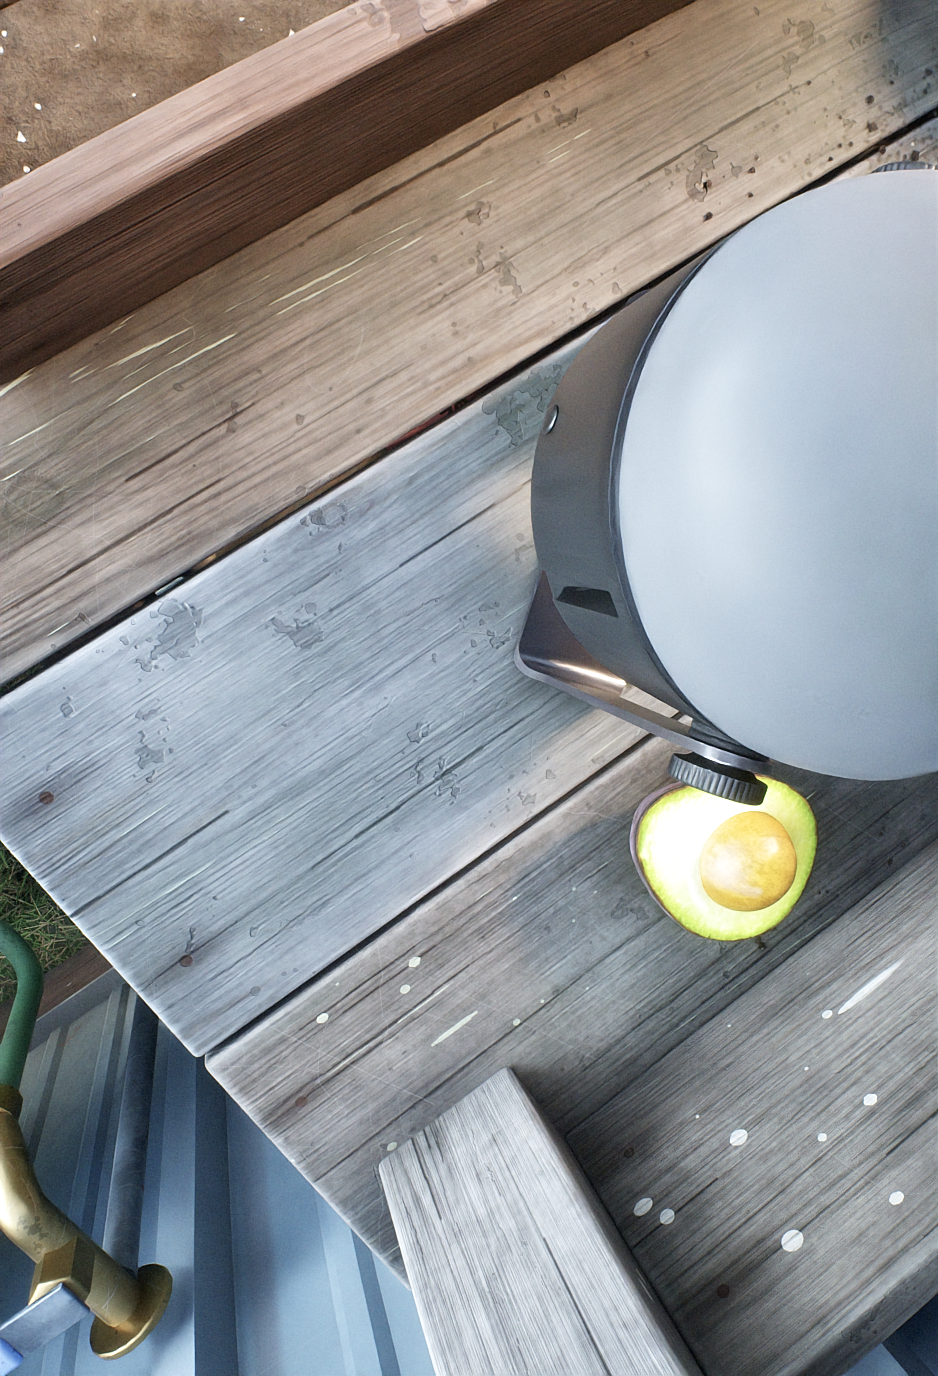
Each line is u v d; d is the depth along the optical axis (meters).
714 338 0.169
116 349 0.287
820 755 0.194
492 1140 0.347
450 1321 0.288
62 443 0.287
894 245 0.162
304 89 0.200
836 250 0.165
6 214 0.187
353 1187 0.367
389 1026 0.359
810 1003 0.382
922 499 0.157
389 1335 0.467
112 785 0.310
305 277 0.300
